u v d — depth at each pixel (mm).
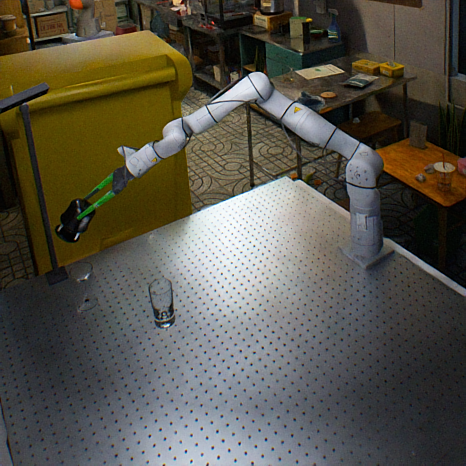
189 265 1608
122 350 1303
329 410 1114
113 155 2374
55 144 2242
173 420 1108
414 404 1105
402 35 3673
